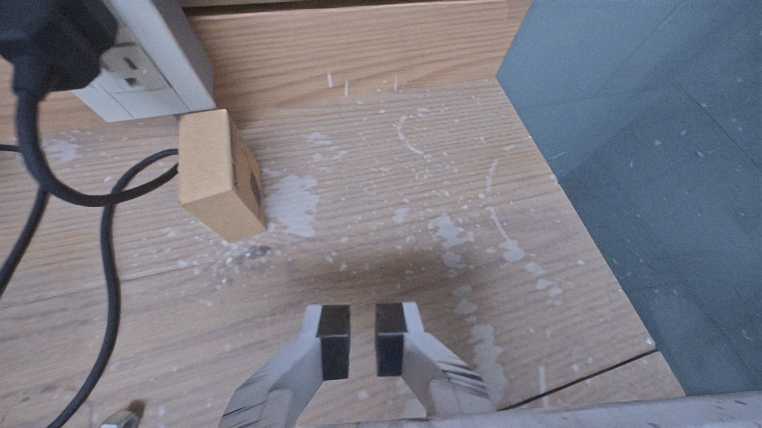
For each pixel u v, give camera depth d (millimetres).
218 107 280
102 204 128
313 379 83
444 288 228
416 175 273
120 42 154
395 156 281
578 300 234
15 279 202
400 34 263
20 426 168
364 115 301
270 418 59
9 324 190
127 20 146
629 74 453
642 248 636
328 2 232
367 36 256
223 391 185
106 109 185
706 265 530
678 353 609
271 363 73
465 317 220
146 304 203
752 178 449
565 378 208
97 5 131
